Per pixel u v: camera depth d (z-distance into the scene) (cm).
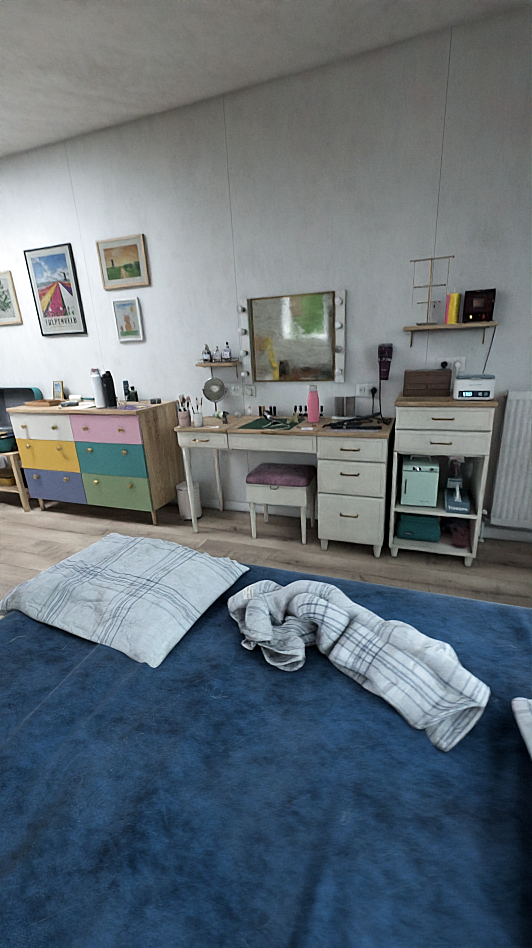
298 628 87.6
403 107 203.9
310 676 81.3
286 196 234.9
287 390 271.6
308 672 82.3
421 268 222.8
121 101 232.6
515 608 97.3
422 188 211.5
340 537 238.9
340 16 179.6
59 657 89.7
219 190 246.7
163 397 307.6
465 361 228.9
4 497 370.5
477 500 215.8
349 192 223.4
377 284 232.8
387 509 255.2
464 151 201.1
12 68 202.4
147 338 296.3
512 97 189.1
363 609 87.5
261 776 63.0
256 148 232.6
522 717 65.7
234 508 315.6
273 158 231.2
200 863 52.9
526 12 179.2
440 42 191.8
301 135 222.9
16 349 343.7
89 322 309.5
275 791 60.8
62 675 84.7
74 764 65.3
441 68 194.5
